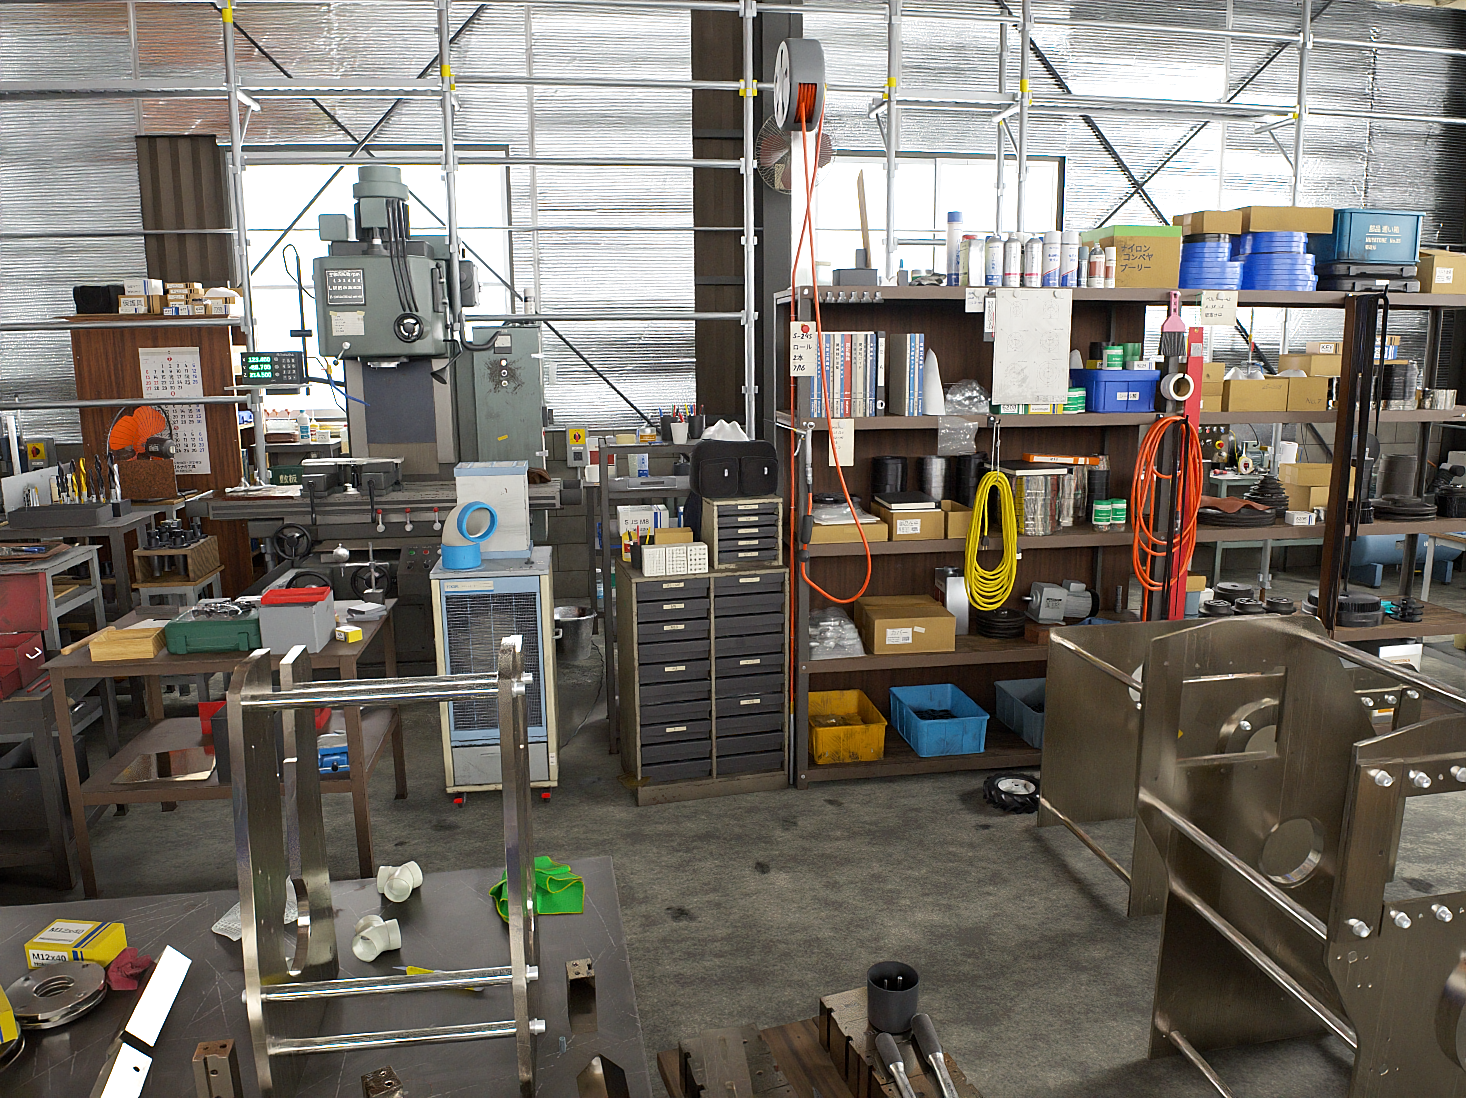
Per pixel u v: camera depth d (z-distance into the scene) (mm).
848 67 6847
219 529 6256
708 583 3870
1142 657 3684
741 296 7160
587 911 2078
